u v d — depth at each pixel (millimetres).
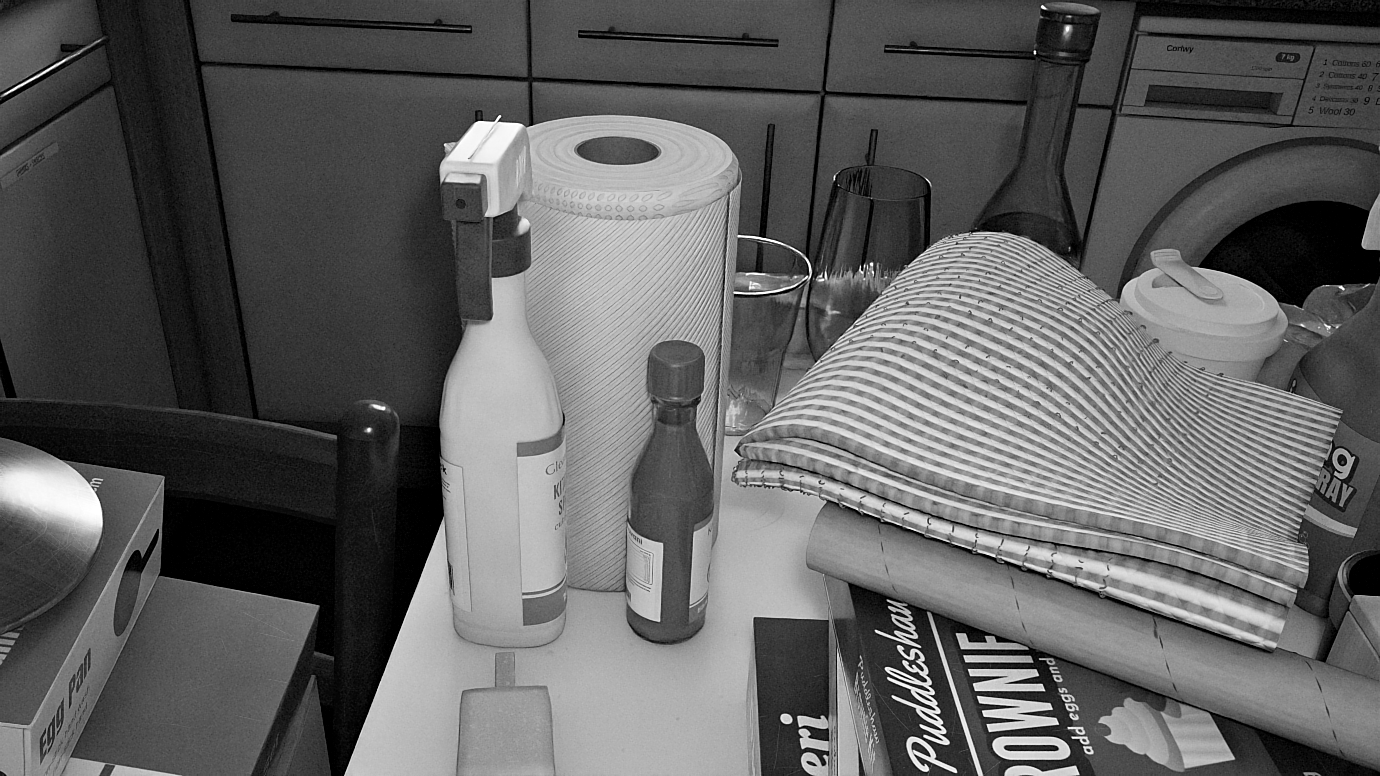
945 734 409
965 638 452
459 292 493
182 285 1738
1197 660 408
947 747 404
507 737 550
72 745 509
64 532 510
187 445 741
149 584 596
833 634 525
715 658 629
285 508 750
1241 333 681
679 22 1560
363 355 1818
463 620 623
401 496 1987
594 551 657
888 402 472
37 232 1343
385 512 731
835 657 502
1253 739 413
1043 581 436
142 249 1605
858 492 453
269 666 580
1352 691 391
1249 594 389
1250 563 385
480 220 464
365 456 708
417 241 1721
